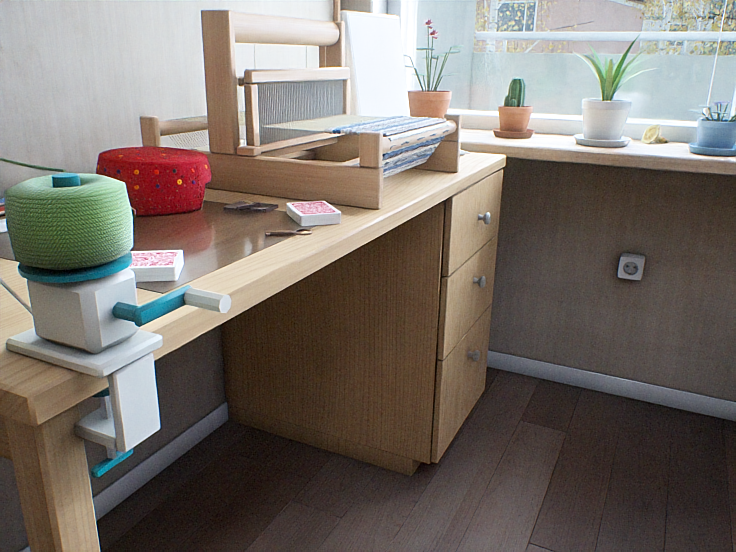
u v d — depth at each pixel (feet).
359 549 4.400
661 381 6.246
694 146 5.135
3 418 1.836
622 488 5.066
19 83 3.594
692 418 6.068
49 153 3.834
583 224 6.144
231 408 5.865
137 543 4.424
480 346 5.726
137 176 3.192
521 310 6.675
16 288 2.244
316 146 4.586
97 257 1.595
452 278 4.617
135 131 4.408
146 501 4.838
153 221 3.142
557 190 6.161
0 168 3.571
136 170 3.189
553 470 5.280
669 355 6.142
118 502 4.795
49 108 3.787
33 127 3.713
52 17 3.712
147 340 1.765
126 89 4.281
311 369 5.307
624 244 6.031
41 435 1.718
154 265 2.326
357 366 5.089
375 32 5.166
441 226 4.425
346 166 3.458
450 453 5.478
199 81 4.903
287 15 5.803
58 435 1.766
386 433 5.154
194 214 3.289
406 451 5.117
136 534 4.506
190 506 4.791
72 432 1.808
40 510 1.810
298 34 4.185
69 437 1.802
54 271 1.605
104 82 4.112
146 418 1.796
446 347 4.756
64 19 3.784
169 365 5.104
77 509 1.870
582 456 5.465
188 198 3.311
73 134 3.964
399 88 5.483
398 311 4.775
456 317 4.873
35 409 1.576
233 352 5.645
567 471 5.264
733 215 5.561
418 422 4.984
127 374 1.703
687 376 6.124
